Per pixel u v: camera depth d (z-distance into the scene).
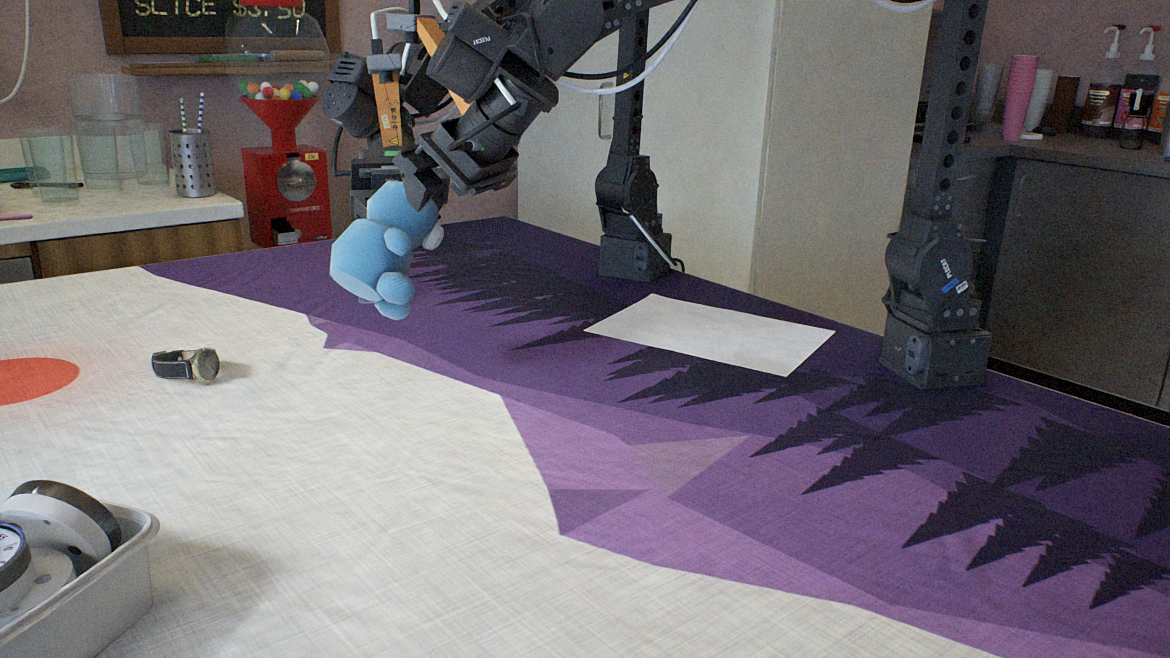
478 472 0.875
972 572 0.740
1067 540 0.790
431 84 1.091
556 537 0.771
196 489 0.830
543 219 2.620
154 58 2.000
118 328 1.227
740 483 0.870
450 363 1.141
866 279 2.352
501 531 0.778
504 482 0.858
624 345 1.221
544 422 0.986
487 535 0.771
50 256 1.516
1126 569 0.751
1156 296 2.968
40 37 1.856
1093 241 3.086
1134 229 2.979
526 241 1.752
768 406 1.044
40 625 0.566
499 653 0.631
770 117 1.939
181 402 1.008
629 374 1.124
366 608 0.673
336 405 1.012
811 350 1.222
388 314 1.002
